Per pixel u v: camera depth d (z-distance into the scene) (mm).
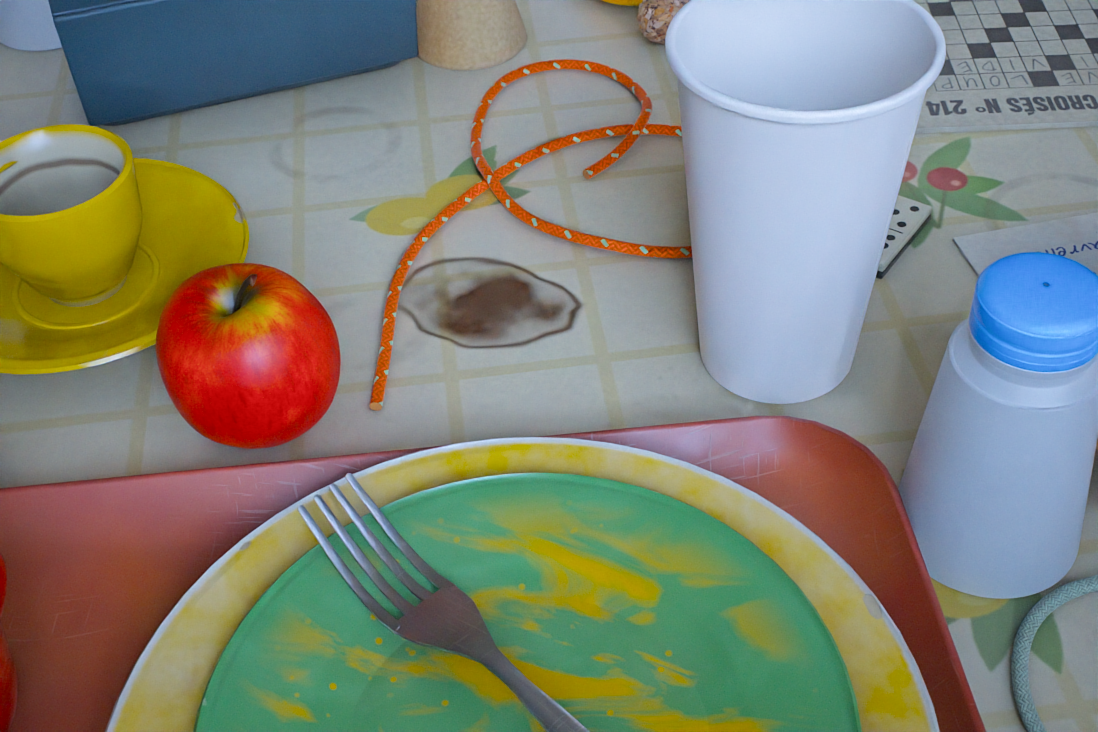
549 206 635
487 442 493
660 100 694
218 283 514
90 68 640
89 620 475
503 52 723
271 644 432
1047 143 654
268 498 501
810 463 503
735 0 497
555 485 472
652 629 443
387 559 455
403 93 708
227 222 606
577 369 558
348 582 449
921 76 476
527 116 688
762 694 417
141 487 498
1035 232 605
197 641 440
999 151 651
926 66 470
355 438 535
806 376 528
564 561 458
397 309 588
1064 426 424
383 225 630
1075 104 671
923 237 609
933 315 572
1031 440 426
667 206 632
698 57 497
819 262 484
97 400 556
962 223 614
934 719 406
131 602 480
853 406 537
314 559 453
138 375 566
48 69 737
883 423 530
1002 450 431
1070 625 461
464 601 437
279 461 501
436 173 657
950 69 697
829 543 485
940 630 439
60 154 590
